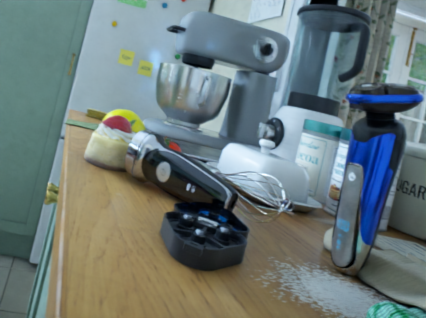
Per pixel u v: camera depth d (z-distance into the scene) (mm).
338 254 323
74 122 845
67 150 556
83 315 186
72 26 1958
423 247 478
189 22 993
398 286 298
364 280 314
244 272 281
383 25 2757
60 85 1952
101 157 499
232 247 283
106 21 1928
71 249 252
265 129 795
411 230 532
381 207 314
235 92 1062
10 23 1908
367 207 313
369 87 318
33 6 1925
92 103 1922
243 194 534
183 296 226
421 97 306
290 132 760
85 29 1961
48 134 1945
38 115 1936
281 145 767
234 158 595
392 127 314
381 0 2742
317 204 525
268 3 1394
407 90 308
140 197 409
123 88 1946
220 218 372
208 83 913
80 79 1910
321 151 620
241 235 314
